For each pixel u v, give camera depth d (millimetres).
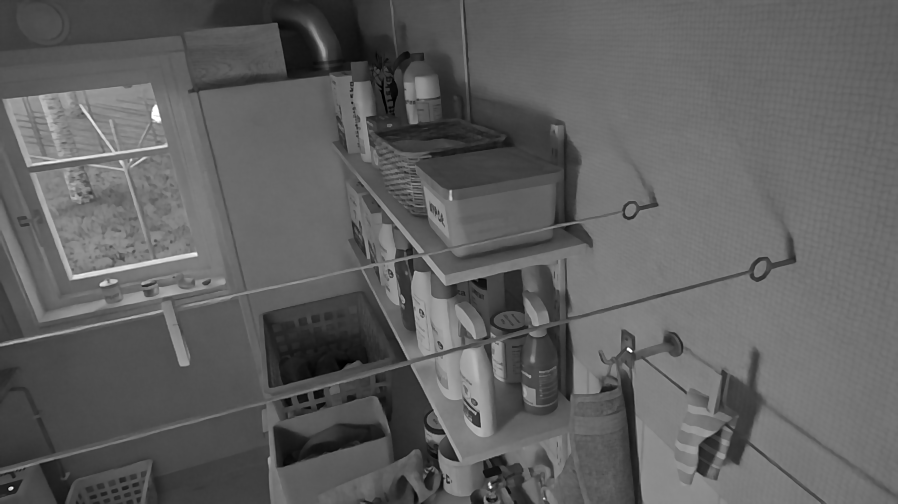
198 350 2597
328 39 2005
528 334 999
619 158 780
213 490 2753
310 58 2342
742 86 561
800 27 491
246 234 1888
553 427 993
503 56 1067
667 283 735
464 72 1276
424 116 1288
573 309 1000
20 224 2293
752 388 629
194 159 2323
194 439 2737
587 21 788
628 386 876
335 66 2041
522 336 1080
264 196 1866
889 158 442
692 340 710
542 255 860
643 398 843
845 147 474
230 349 2646
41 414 2437
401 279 1288
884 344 476
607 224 842
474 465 1422
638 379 845
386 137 1241
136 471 2632
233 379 2700
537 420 1013
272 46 1817
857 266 485
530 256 853
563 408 1037
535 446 1316
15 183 2250
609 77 765
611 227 833
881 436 495
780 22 508
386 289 1505
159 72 2277
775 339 585
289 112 1805
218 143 1767
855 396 511
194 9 2152
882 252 462
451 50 1327
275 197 1879
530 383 1003
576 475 907
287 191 1885
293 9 2005
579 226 922
